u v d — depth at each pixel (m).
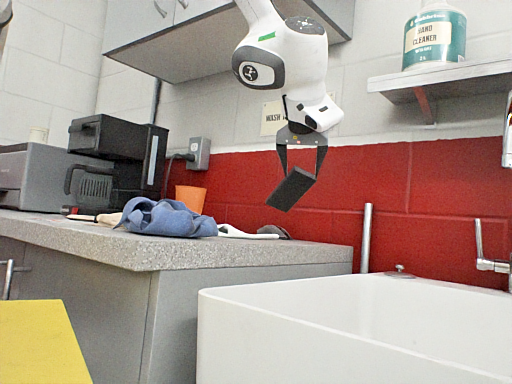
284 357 0.360
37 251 0.775
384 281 0.794
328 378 0.331
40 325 0.463
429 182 0.880
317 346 0.339
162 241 0.523
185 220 0.608
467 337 0.685
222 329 0.413
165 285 0.527
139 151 1.244
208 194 1.338
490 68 0.682
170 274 0.534
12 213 1.049
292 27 0.650
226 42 1.140
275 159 1.171
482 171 0.815
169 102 1.551
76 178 1.413
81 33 1.879
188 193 0.942
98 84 1.951
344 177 1.017
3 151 1.458
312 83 0.701
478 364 0.667
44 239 0.668
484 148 0.818
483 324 0.674
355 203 0.988
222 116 1.343
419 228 0.881
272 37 0.674
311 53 0.661
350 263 0.960
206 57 1.259
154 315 0.517
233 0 0.924
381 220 0.939
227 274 0.621
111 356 0.568
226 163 1.302
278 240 0.916
